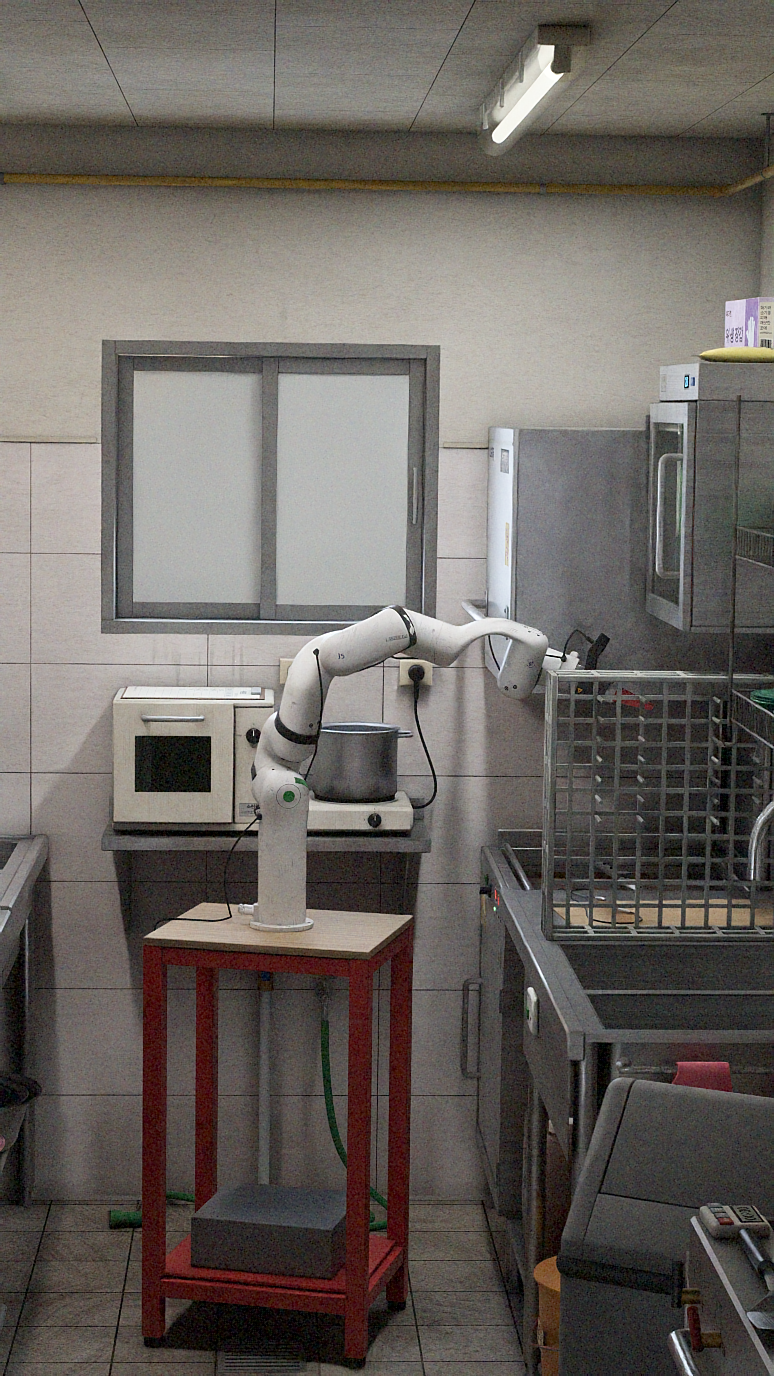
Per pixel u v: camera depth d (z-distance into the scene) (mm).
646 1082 3865
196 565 5977
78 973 5979
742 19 4070
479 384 5879
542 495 5306
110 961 5980
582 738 5976
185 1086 6019
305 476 5932
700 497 4820
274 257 5828
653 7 3962
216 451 5952
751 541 4833
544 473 5301
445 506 5905
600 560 5325
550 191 5799
